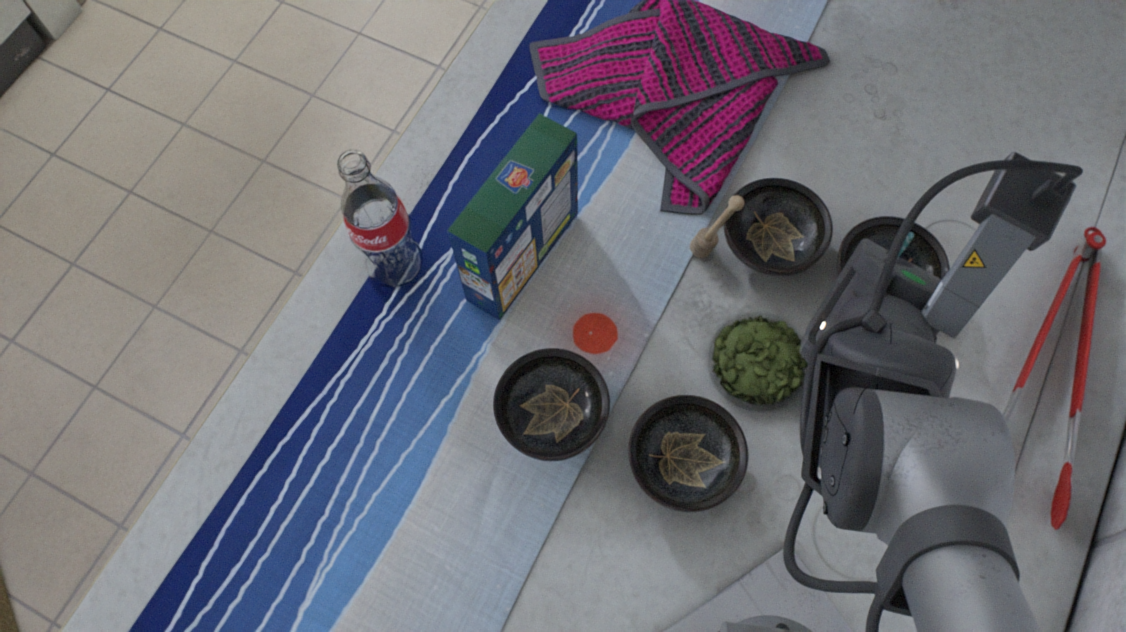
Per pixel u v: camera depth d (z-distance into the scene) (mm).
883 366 463
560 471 782
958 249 858
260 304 1848
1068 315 829
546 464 785
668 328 833
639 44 936
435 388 814
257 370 826
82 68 2092
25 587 1639
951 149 901
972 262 565
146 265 1889
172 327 1833
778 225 859
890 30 959
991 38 952
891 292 608
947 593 333
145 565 761
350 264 866
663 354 823
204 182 1965
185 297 1858
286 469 788
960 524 355
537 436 780
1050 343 819
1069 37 951
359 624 737
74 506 1695
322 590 748
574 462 785
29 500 1702
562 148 755
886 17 966
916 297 603
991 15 964
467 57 958
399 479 783
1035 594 735
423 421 802
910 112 919
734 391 798
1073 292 838
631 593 743
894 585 368
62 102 2057
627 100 907
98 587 754
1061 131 906
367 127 2010
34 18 2072
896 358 467
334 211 1929
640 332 830
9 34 2007
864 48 951
